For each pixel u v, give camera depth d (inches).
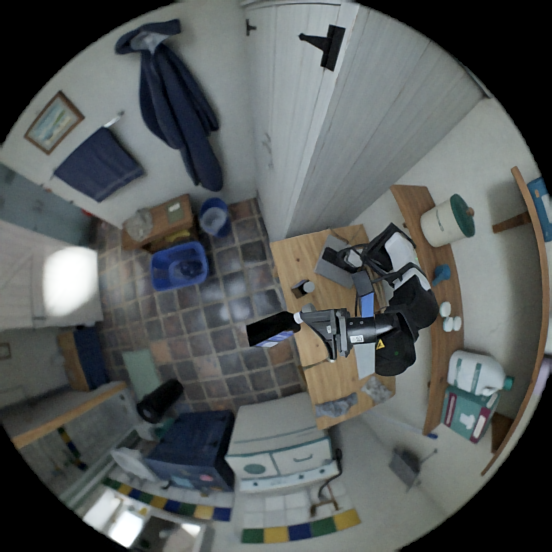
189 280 65.70
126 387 60.92
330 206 26.26
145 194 44.02
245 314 64.86
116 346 63.22
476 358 8.54
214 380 62.63
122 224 49.78
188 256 65.19
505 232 4.93
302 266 32.09
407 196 14.07
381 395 28.61
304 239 32.52
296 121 12.77
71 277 46.69
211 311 64.92
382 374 8.88
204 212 60.85
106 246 67.40
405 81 3.35
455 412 9.16
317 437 33.78
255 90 18.19
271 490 26.55
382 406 35.72
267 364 63.30
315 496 22.30
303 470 31.05
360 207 28.61
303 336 31.05
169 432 45.46
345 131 10.25
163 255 58.95
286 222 32.28
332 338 11.79
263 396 62.13
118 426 57.00
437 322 12.92
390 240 13.92
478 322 10.29
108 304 64.88
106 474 19.22
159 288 56.22
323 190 20.68
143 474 27.11
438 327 12.87
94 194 28.97
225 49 9.90
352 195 23.24
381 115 7.73
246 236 67.29
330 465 30.26
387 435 31.25
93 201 33.53
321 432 35.27
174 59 8.28
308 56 4.89
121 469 27.40
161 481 28.55
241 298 65.35
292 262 32.15
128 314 64.59
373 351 30.32
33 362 24.58
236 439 39.55
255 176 54.68
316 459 31.46
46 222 34.59
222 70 14.89
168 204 49.82
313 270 32.04
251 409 56.07
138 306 64.92
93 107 9.21
